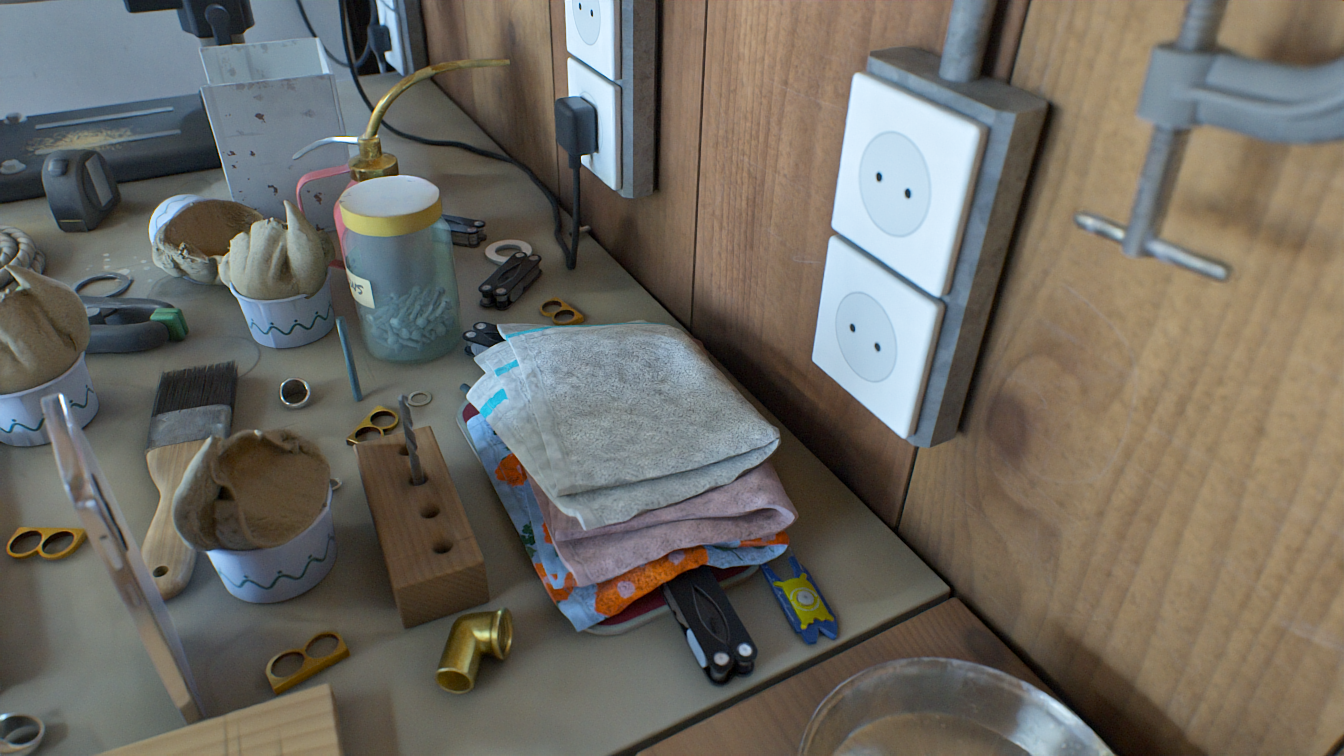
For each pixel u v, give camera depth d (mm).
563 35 824
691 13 623
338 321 624
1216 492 371
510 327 707
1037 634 489
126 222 888
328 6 1309
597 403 588
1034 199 411
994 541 499
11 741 444
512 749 446
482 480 602
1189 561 392
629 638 501
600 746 449
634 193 729
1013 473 471
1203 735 411
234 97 782
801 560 550
